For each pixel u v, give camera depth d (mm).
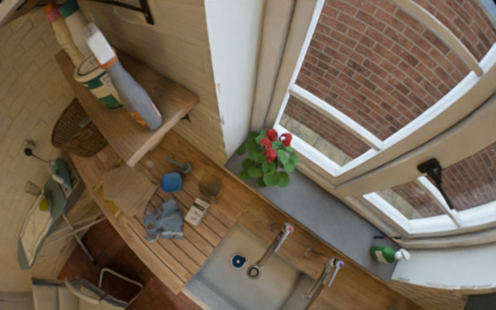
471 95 125
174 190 786
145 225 720
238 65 319
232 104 408
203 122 487
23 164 584
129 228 707
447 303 271
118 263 1344
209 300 684
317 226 581
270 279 858
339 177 550
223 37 232
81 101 372
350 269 672
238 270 873
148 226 676
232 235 950
